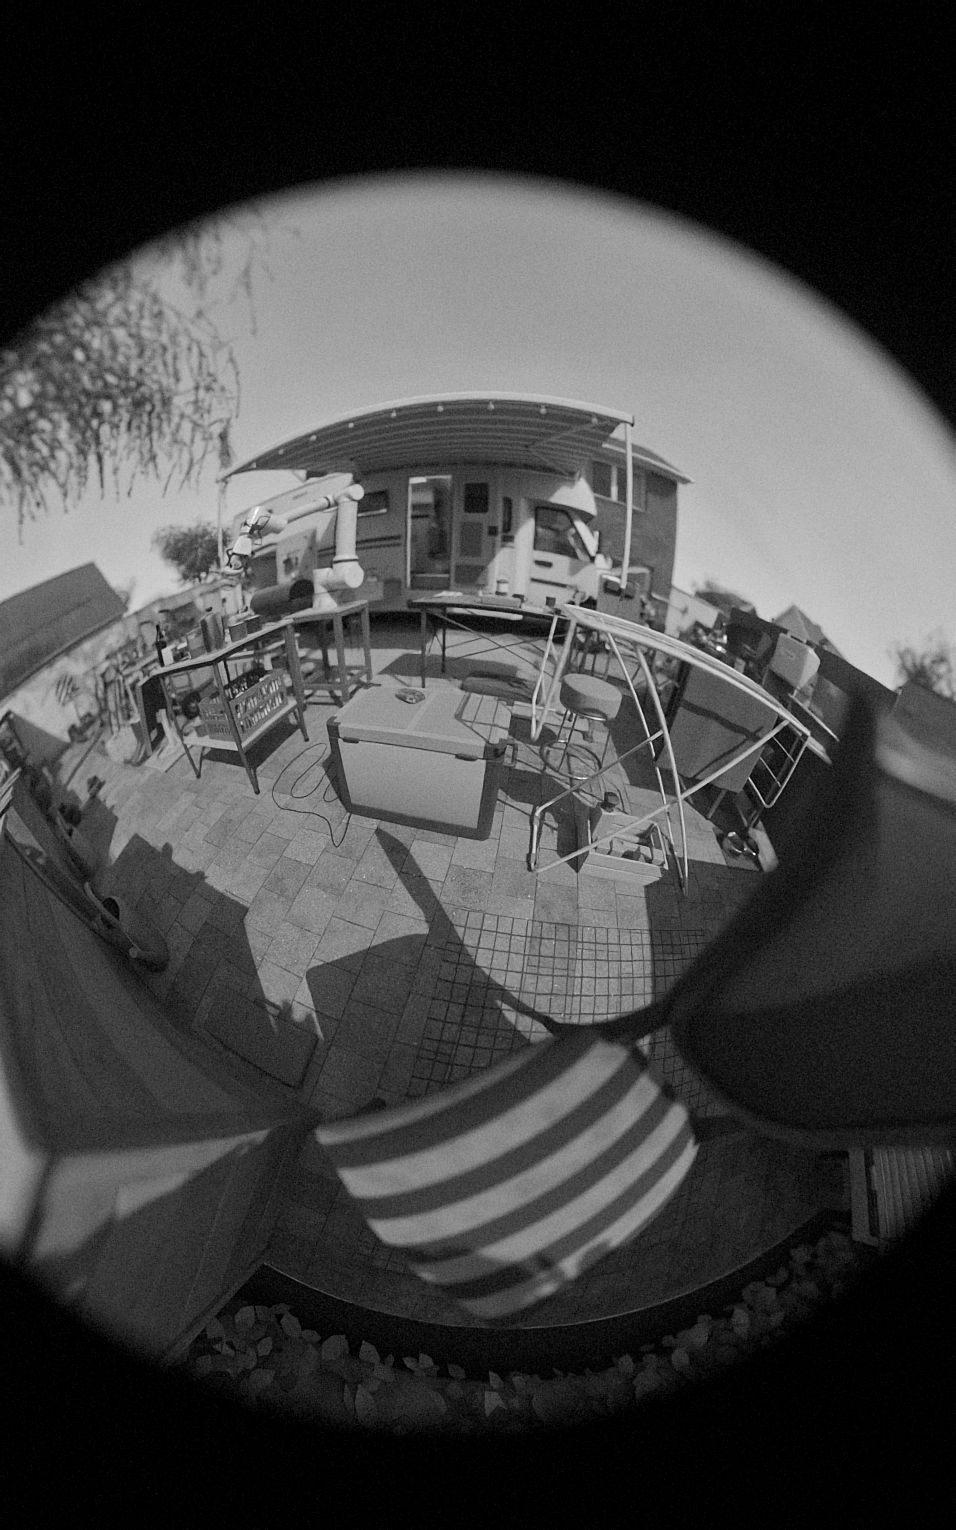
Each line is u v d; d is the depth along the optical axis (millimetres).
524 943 905
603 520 3961
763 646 867
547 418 595
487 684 2228
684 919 907
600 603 2238
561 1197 96
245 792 1394
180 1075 231
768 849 1125
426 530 3948
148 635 3743
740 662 968
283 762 1581
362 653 3082
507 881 1081
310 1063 581
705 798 1462
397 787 1126
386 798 1179
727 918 866
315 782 1457
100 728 2540
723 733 586
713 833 1244
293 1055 569
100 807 1243
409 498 2561
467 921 964
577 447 951
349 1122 221
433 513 3701
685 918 909
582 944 887
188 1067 288
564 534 3644
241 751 1205
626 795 1447
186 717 2020
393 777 1098
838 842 61
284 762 1581
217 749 1709
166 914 837
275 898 982
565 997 759
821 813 74
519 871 1113
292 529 2929
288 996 730
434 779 1057
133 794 1362
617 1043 283
